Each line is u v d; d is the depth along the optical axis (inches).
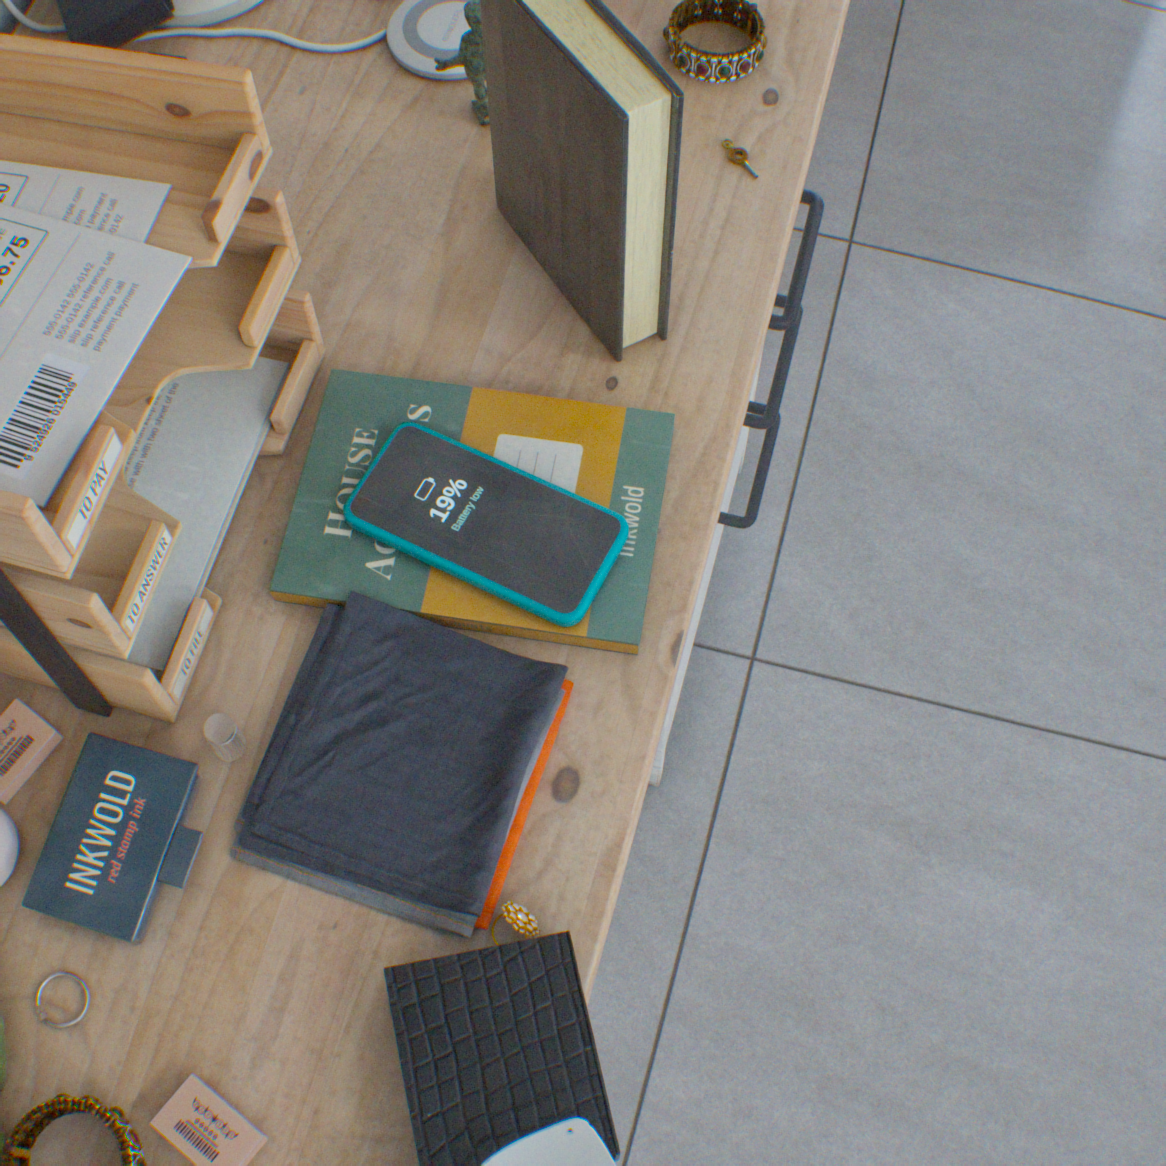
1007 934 58.75
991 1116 55.57
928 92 78.48
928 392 69.95
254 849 30.35
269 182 38.43
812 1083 56.25
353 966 29.61
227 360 31.17
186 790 30.38
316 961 29.65
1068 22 81.21
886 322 71.70
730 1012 57.50
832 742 62.39
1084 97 78.57
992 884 59.67
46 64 27.86
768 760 62.05
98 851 29.78
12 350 26.79
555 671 31.53
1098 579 65.68
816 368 70.51
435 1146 26.80
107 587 28.85
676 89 28.55
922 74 79.08
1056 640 64.39
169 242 28.06
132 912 29.23
